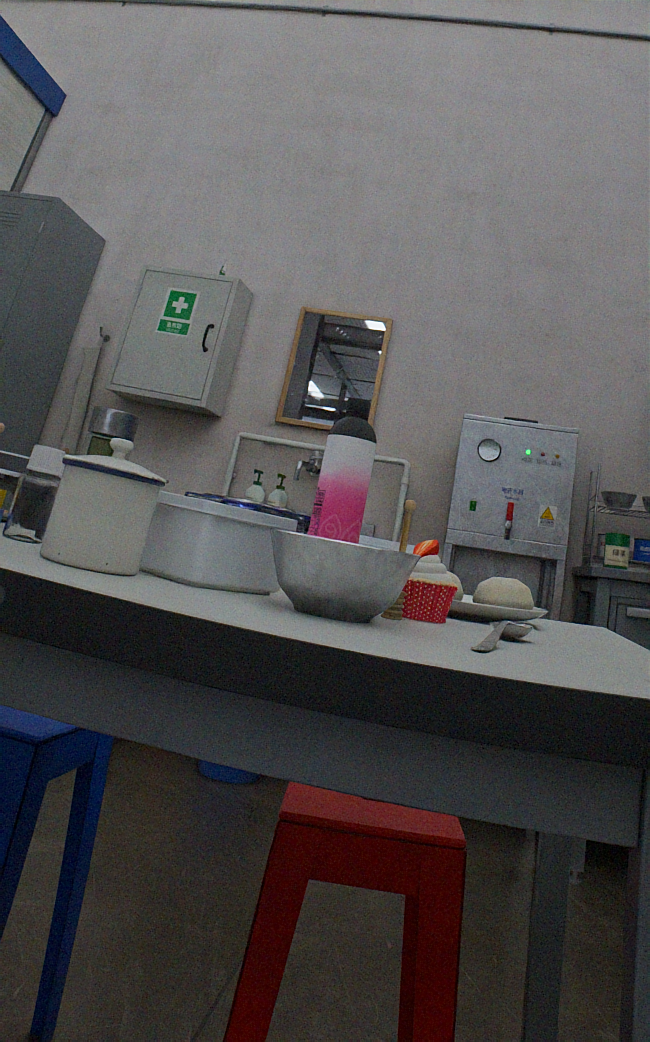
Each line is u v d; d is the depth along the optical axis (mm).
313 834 874
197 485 2934
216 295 3075
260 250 3375
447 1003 807
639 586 2165
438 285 3249
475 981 1328
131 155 3647
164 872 1532
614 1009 1308
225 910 1426
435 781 423
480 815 413
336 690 420
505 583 857
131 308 3072
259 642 434
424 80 3724
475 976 1344
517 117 3596
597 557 2584
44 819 1663
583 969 1427
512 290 3218
